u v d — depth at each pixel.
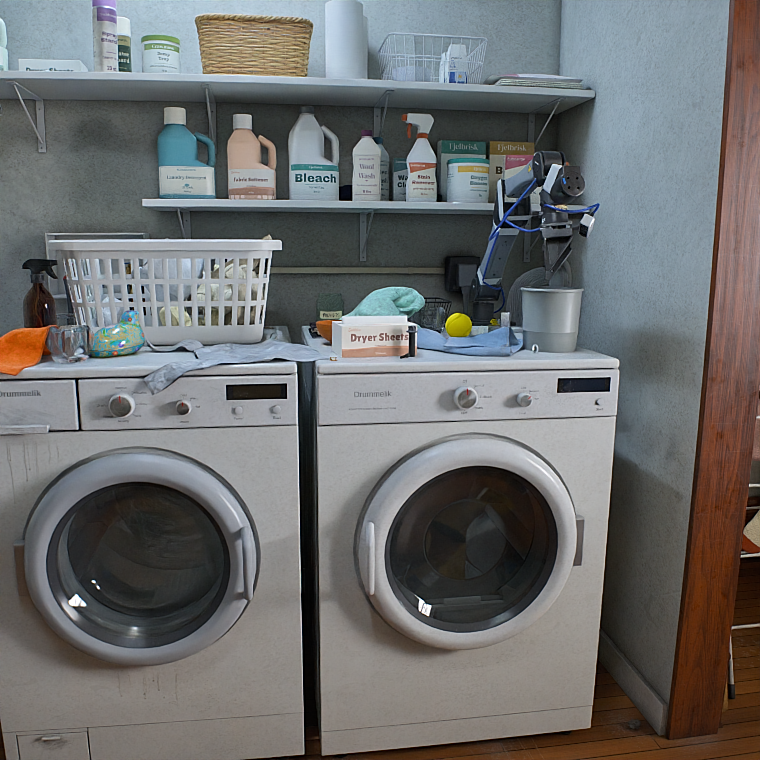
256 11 2.232
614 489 2.092
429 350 1.738
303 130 2.104
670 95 1.741
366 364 1.544
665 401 1.808
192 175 2.079
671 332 1.773
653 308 1.855
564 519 1.629
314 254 2.399
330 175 2.142
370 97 2.189
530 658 1.739
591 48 2.160
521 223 1.943
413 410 1.574
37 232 2.256
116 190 2.269
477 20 2.336
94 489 1.474
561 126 2.406
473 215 2.454
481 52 2.358
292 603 1.630
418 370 1.562
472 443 1.577
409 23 2.307
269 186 2.119
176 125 2.060
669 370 1.786
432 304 2.490
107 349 1.584
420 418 1.580
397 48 2.316
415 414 1.576
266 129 2.303
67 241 1.658
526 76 2.149
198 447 1.533
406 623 1.618
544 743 1.800
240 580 1.552
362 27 2.081
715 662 1.779
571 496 1.674
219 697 1.647
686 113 1.676
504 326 1.952
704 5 1.584
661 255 1.809
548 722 1.784
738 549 1.726
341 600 1.636
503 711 1.756
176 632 1.575
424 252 2.452
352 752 1.717
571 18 2.294
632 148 1.937
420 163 2.158
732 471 1.683
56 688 1.585
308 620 2.219
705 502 1.687
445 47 2.338
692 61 1.642
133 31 2.190
